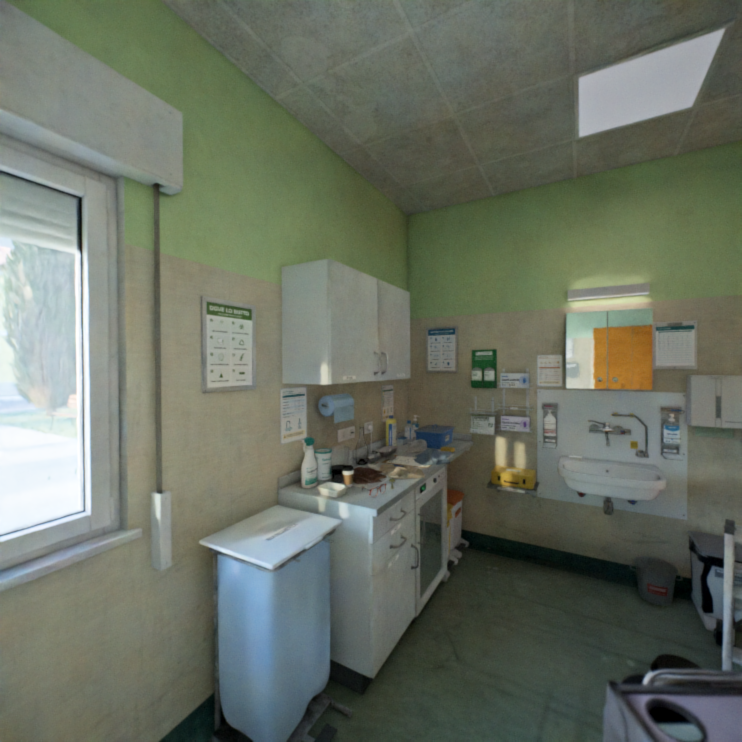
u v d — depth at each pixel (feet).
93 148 3.823
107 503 4.253
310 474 6.563
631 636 6.928
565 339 9.377
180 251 4.955
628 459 8.739
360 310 6.933
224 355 5.538
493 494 10.291
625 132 7.454
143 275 4.529
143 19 4.536
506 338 10.079
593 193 9.052
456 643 6.776
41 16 3.677
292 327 6.511
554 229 9.481
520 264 9.890
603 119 7.000
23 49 3.343
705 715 1.735
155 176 4.381
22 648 3.545
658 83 6.112
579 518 9.265
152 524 4.582
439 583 8.650
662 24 5.093
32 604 3.610
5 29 3.238
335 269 6.226
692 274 8.149
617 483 7.558
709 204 7.998
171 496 4.838
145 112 4.280
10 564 3.580
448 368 10.870
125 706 4.348
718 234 7.931
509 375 9.819
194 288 5.127
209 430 5.334
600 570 9.055
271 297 6.406
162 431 4.734
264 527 5.246
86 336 4.101
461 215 10.658
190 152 5.083
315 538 4.922
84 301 4.115
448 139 7.653
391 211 10.494
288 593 4.616
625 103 6.575
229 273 5.639
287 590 4.596
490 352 10.264
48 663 3.719
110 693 4.209
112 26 4.235
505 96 6.431
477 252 10.445
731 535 5.628
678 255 8.264
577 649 6.618
